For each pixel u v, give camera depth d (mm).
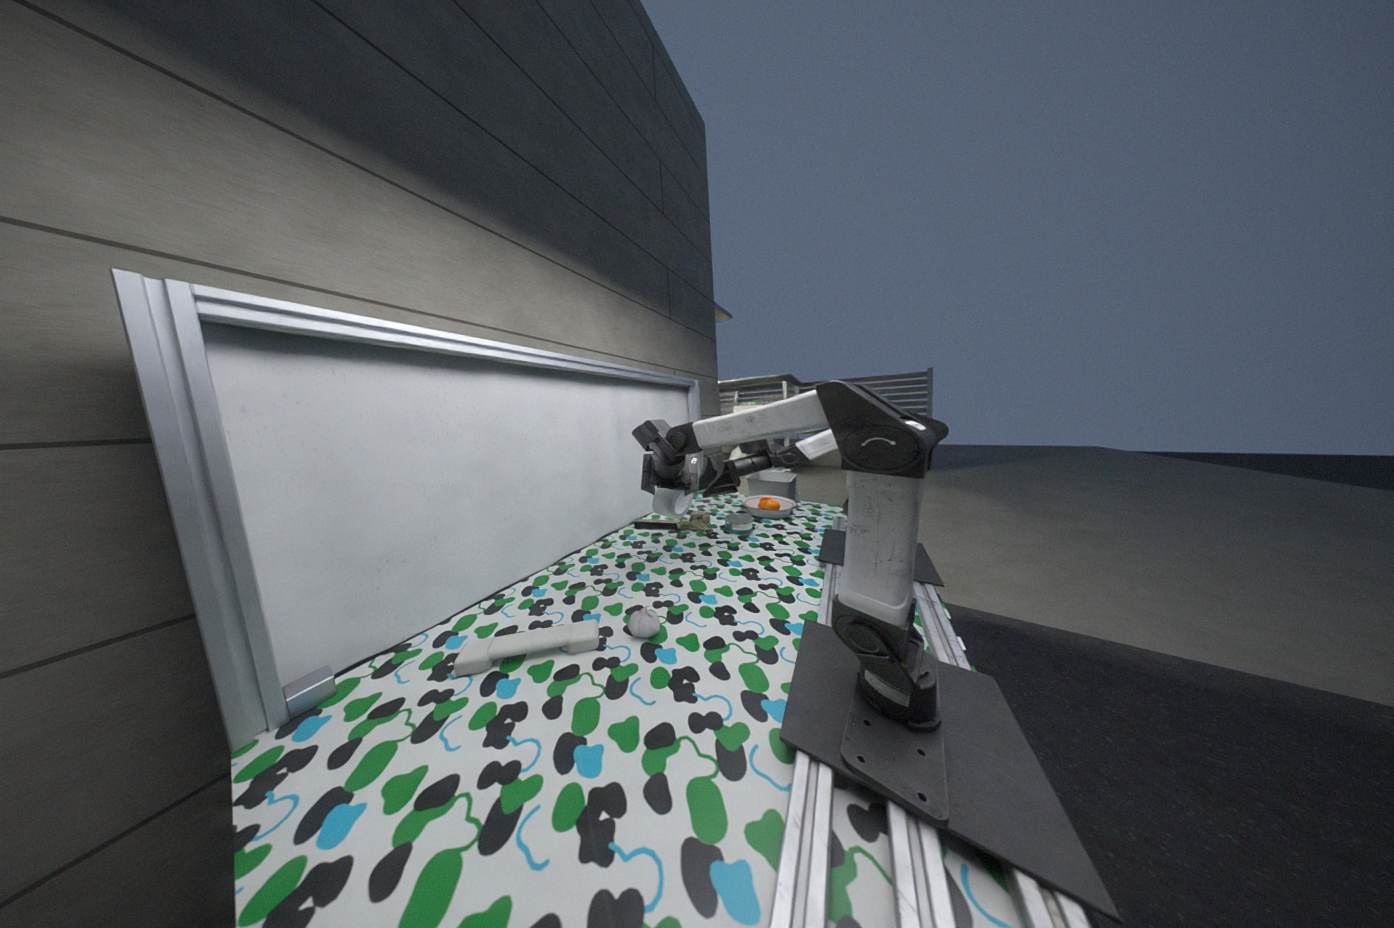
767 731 316
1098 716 836
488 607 551
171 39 364
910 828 226
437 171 596
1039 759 742
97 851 326
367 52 511
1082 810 647
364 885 221
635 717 337
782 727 294
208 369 306
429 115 585
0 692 289
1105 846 593
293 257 442
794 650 422
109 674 332
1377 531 1839
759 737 311
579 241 904
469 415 561
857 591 301
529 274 764
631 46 1122
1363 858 564
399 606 470
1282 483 2873
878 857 224
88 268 324
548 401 708
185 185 371
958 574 1565
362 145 505
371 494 444
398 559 469
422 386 499
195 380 300
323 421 405
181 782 367
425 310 578
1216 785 678
